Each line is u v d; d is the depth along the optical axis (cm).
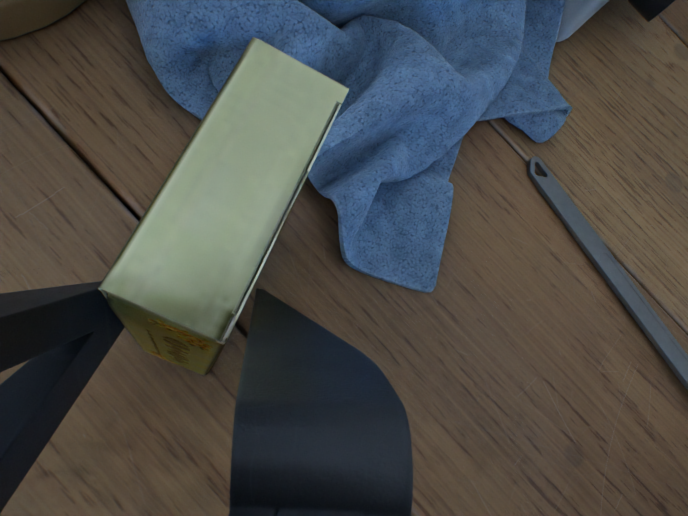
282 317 9.8
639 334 23.1
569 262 23.1
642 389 22.3
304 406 5.7
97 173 18.7
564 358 21.6
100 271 17.3
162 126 19.3
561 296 22.5
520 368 20.9
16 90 18.2
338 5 18.6
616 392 21.9
